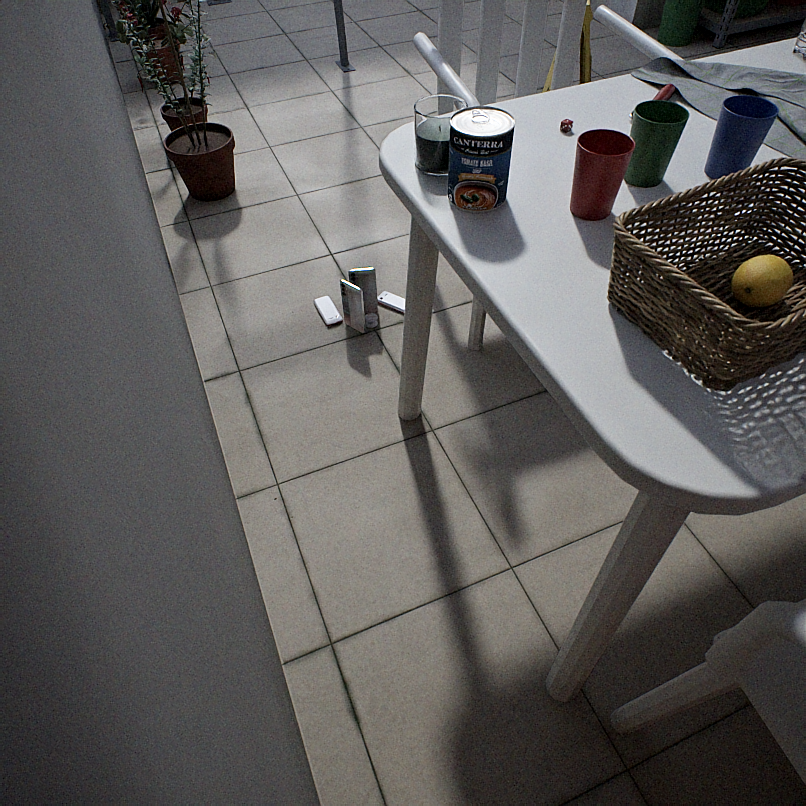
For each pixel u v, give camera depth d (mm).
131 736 268
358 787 1038
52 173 513
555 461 1463
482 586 1265
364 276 1715
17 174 395
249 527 1366
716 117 1047
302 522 1372
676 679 893
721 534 1329
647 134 850
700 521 1350
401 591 1262
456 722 1100
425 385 1632
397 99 2767
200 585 567
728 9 2934
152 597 381
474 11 3488
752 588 1248
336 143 2512
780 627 587
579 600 1241
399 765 1058
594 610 880
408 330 1323
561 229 848
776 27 3224
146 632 343
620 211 873
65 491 287
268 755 637
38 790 180
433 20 3409
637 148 874
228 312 1842
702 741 1071
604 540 1326
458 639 1195
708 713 1100
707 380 640
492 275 785
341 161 2416
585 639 937
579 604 1235
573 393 653
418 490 1419
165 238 2101
